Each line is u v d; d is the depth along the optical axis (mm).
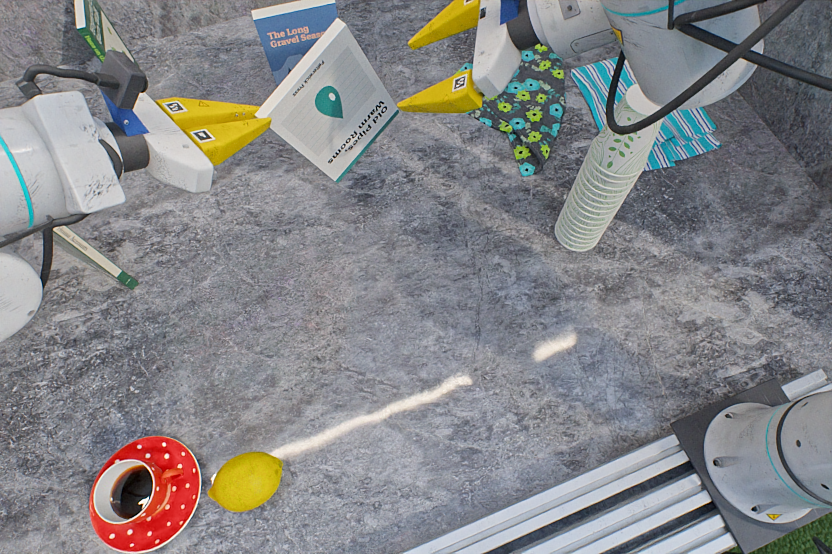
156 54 1123
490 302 879
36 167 412
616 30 406
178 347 851
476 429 793
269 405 811
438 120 1041
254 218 951
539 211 951
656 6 359
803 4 875
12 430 799
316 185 979
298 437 791
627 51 421
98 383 828
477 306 876
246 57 1117
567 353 841
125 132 481
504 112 1038
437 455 779
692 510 744
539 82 1069
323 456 779
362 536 735
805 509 680
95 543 734
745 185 972
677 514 705
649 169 983
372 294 887
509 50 547
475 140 1019
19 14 996
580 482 724
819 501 580
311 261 913
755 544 684
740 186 971
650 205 955
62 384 828
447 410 806
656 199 960
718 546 689
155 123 513
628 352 841
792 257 909
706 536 700
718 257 910
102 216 955
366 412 806
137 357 845
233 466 712
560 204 957
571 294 883
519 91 1061
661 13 363
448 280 896
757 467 641
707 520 702
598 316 867
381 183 980
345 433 793
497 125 1025
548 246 922
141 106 520
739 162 993
